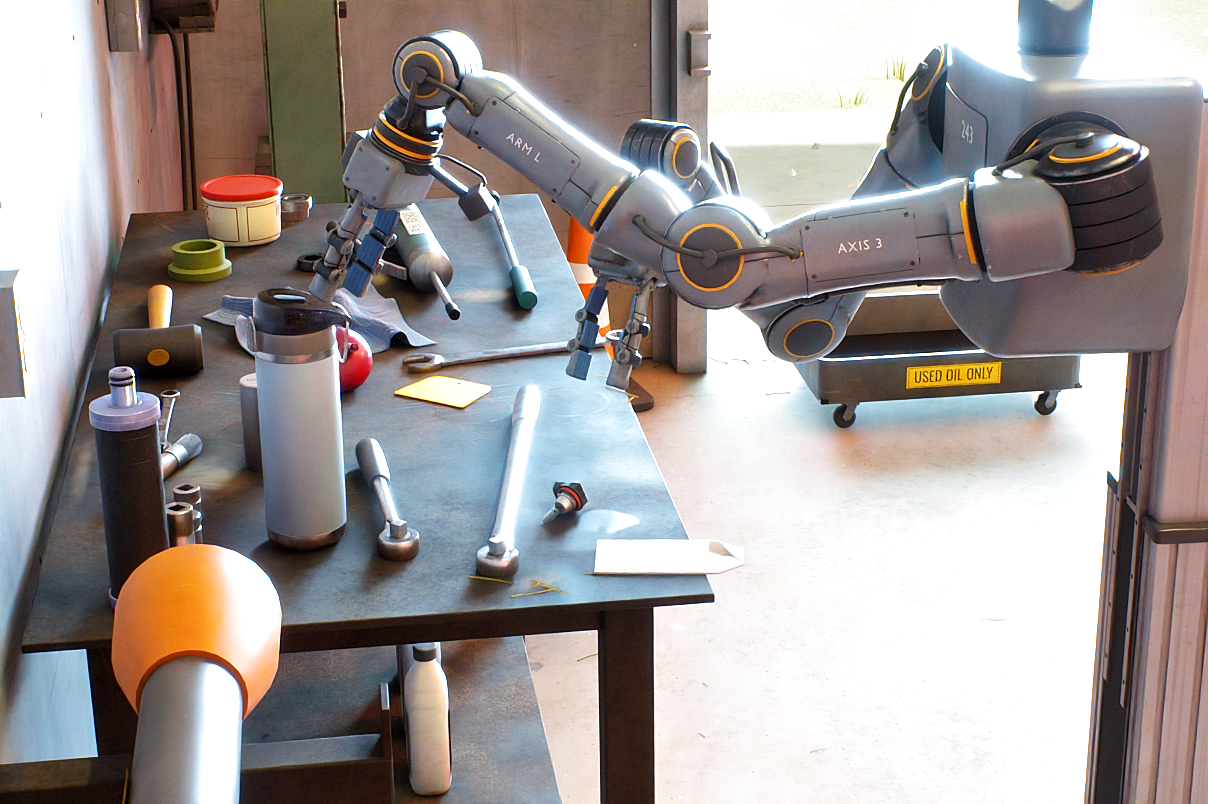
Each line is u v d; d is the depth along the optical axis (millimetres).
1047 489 4537
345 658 3414
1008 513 4420
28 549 2149
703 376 5238
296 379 2037
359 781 1529
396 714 3238
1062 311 1936
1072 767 3451
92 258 2917
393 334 2674
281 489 2081
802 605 4027
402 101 1935
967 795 3375
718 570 2049
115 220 3279
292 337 2023
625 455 2337
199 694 1463
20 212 2241
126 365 2571
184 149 4274
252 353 2669
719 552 2088
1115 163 1757
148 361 2575
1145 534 2122
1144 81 1866
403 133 1938
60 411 2470
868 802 3359
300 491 2078
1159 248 1914
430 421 2444
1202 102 1877
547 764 3091
